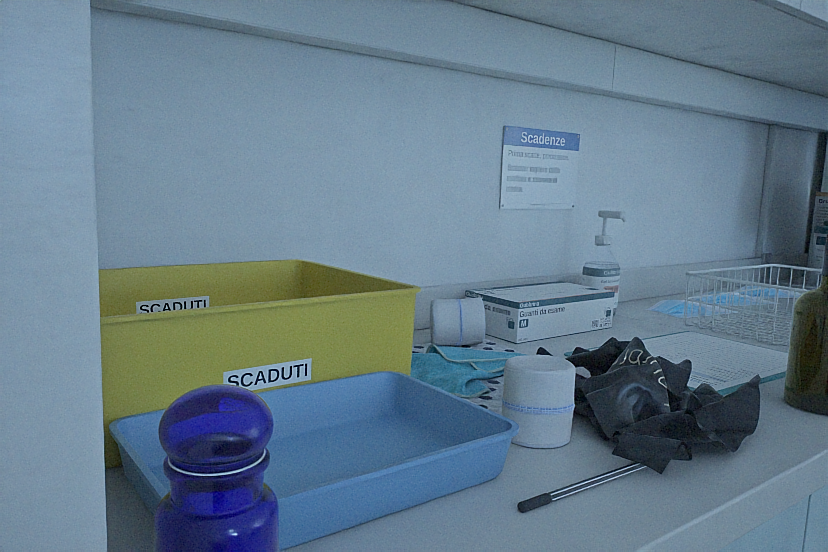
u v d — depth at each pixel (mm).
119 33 778
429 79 1062
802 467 607
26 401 158
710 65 1446
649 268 1478
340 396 659
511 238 1226
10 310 153
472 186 1150
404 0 950
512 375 622
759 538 628
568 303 1082
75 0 153
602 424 637
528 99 1205
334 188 983
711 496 535
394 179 1047
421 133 1067
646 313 1310
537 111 1223
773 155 1768
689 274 1179
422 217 1092
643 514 501
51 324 159
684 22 1083
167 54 814
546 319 1054
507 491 531
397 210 1059
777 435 675
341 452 589
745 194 1742
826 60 1347
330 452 589
